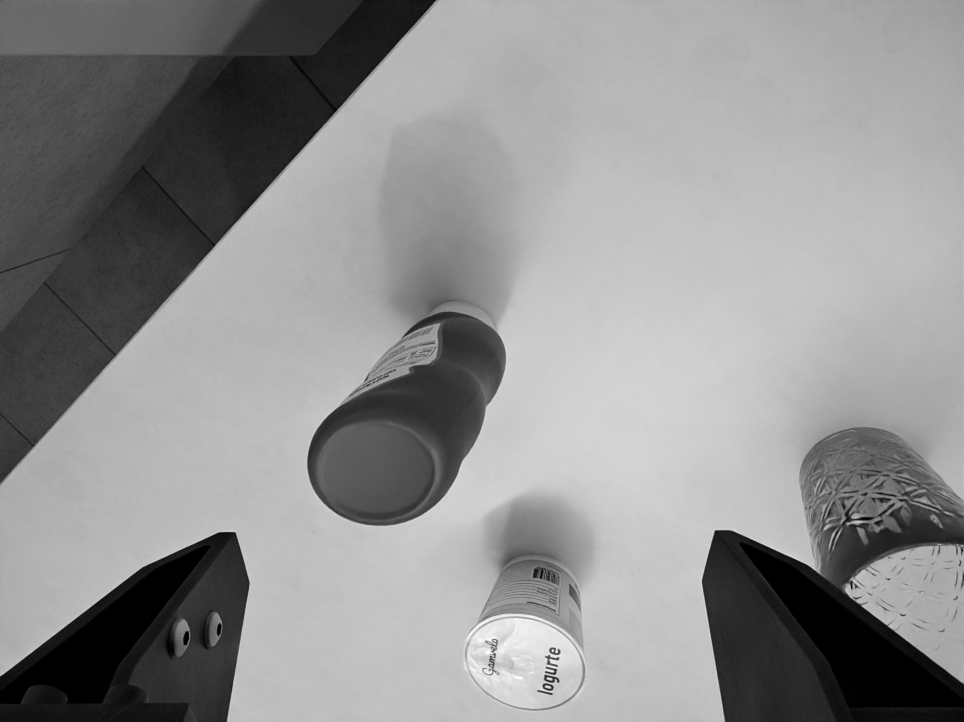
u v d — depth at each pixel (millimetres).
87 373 1444
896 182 348
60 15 551
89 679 114
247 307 445
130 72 820
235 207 1245
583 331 408
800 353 389
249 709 586
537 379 425
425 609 509
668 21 341
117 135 932
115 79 808
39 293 1393
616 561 462
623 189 374
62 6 544
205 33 749
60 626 592
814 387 394
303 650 548
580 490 448
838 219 360
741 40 338
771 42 336
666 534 447
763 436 411
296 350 449
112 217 1299
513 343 419
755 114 349
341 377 450
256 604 539
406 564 497
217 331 455
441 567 492
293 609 534
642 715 507
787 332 386
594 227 385
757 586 112
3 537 565
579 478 444
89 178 981
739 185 363
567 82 360
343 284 426
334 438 283
